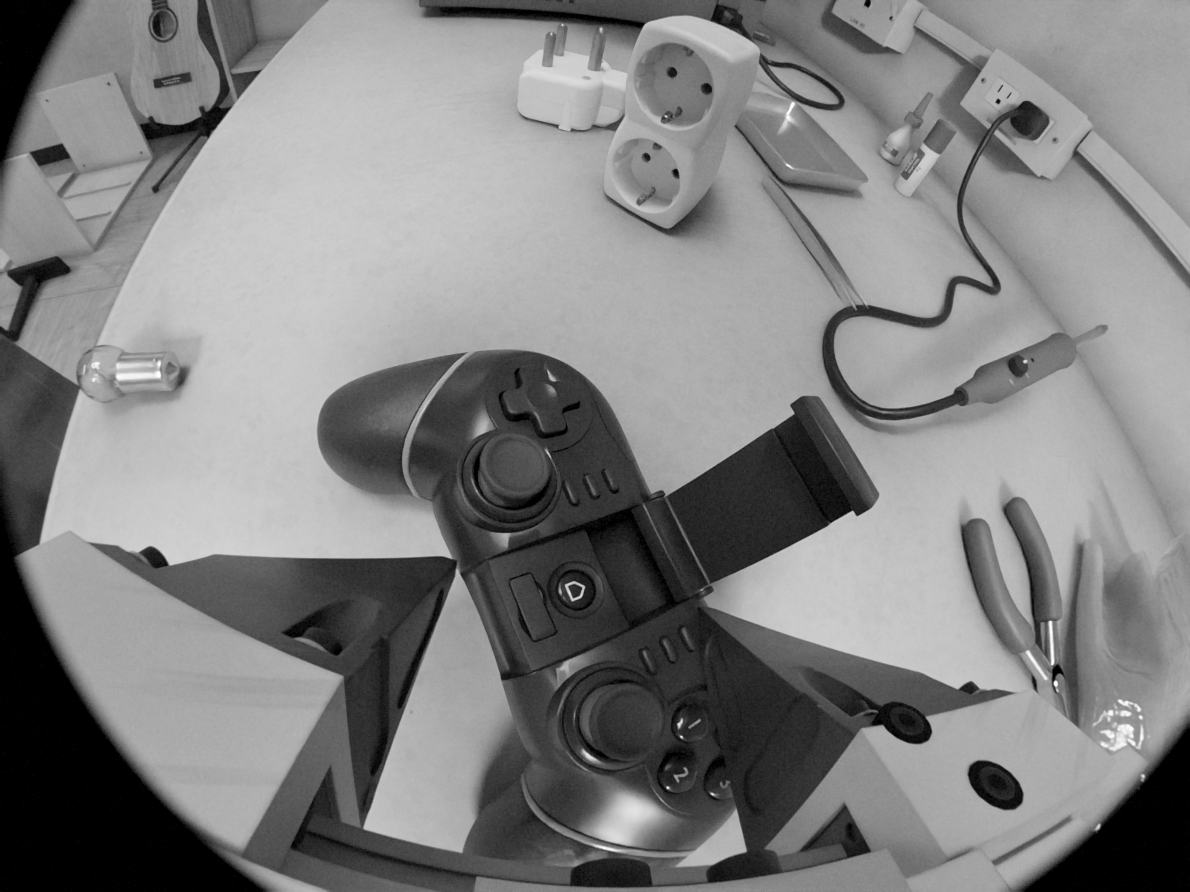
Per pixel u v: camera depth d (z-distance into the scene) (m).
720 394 0.182
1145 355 0.252
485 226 0.205
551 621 0.089
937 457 0.193
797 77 0.499
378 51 0.299
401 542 0.119
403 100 0.258
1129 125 0.234
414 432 0.108
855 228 0.296
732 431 0.174
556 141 0.263
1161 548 0.200
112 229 0.846
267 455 0.119
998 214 0.384
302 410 0.132
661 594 0.117
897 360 0.225
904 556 0.157
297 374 0.138
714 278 0.223
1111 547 0.187
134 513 0.089
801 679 0.060
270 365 0.136
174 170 1.046
